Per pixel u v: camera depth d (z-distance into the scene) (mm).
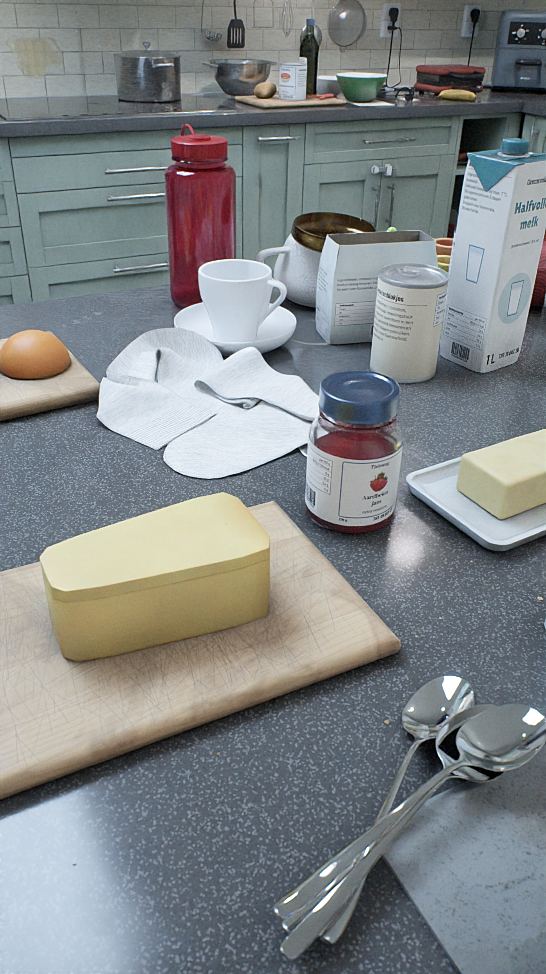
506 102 3126
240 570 472
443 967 340
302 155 2866
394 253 896
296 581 535
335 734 445
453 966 340
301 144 2843
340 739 442
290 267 1012
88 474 676
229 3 3047
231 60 3094
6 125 2366
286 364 885
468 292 848
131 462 695
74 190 2567
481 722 429
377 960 342
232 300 865
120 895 364
